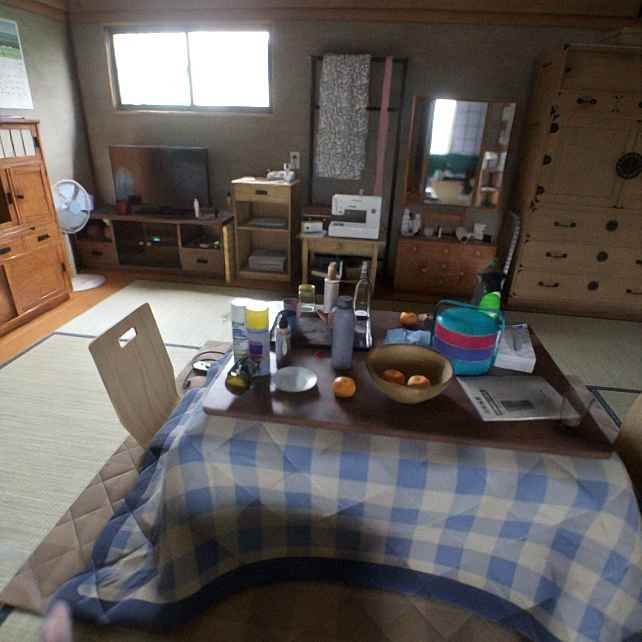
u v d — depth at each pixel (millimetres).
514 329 1478
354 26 2755
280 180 2955
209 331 2420
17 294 2320
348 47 2812
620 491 961
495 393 1190
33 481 1375
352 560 1136
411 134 2750
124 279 3143
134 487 1344
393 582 1089
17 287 2319
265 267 3251
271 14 2779
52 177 3002
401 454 1016
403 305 2873
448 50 2739
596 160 2463
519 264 2786
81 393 1833
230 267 3121
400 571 1112
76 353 2141
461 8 2595
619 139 2399
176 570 1013
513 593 1046
